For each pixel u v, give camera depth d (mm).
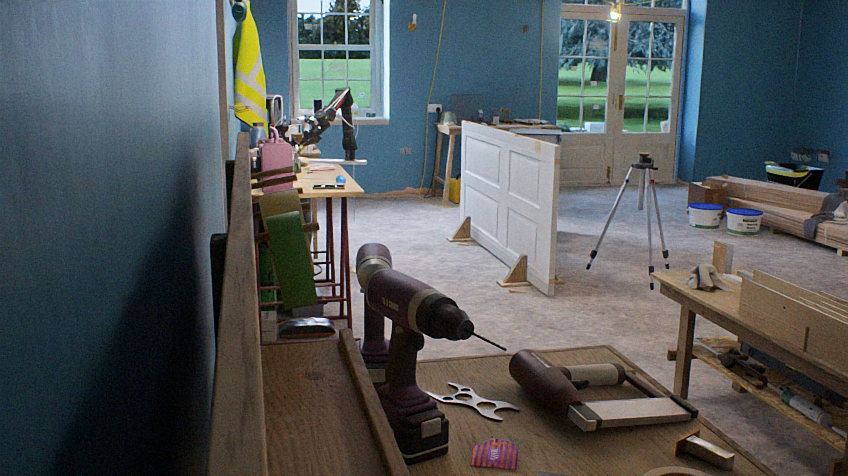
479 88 8239
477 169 6041
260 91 4766
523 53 8267
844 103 8356
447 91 8166
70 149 325
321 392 625
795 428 3016
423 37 7981
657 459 1088
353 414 587
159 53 681
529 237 4972
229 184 1187
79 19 350
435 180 8204
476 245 6080
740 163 9190
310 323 4019
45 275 278
